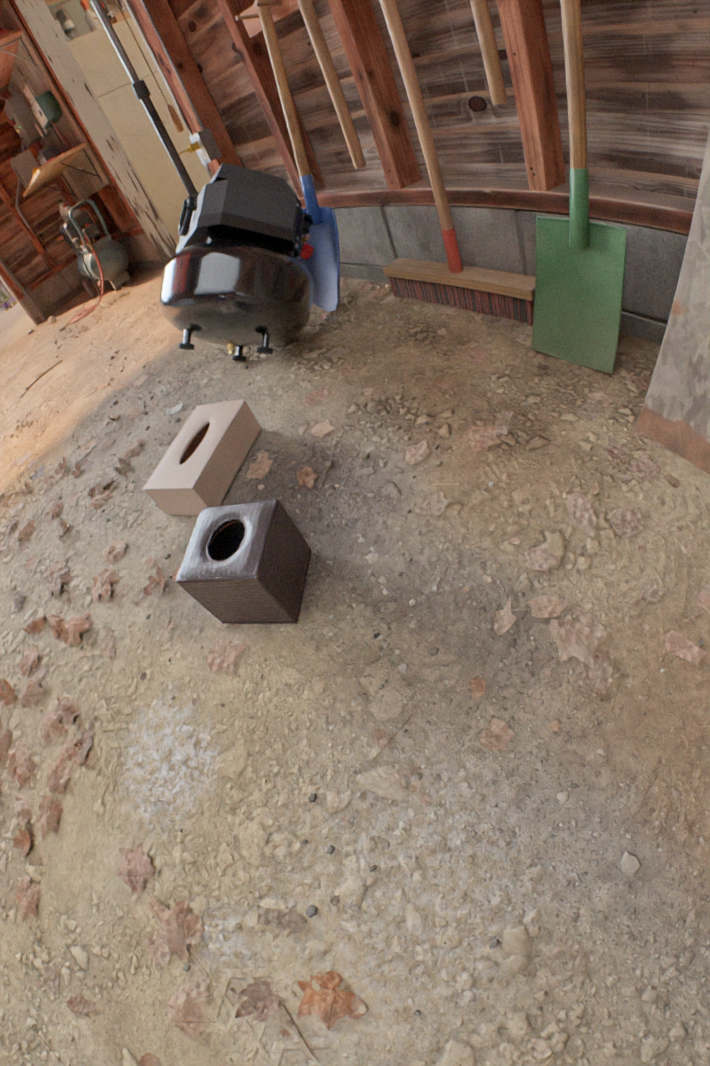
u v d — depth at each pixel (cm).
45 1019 40.3
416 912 42.3
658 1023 27.4
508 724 52.4
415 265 110.4
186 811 56.5
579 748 48.0
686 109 48.6
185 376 132.7
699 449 61.2
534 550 64.2
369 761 54.5
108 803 60.0
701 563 54.4
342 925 43.3
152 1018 39.4
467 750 52.0
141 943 46.2
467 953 38.1
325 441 92.6
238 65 100.1
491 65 54.4
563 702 51.7
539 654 56.1
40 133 191.2
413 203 99.1
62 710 71.2
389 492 79.4
